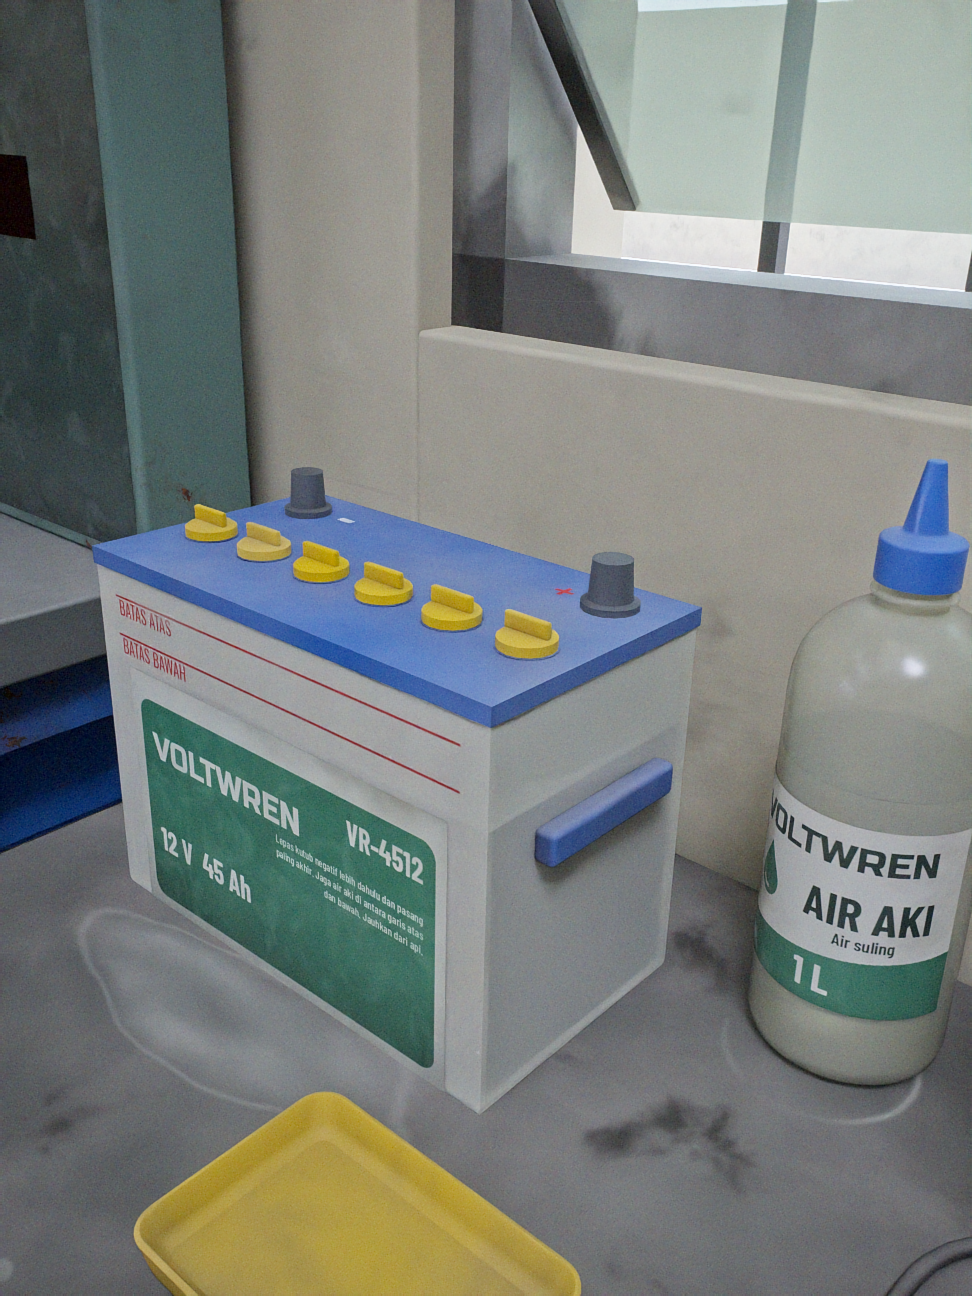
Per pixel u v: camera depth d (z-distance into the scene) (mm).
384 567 495
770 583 586
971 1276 419
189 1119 473
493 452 681
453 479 707
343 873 493
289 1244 417
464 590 510
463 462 698
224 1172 433
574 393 632
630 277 625
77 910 595
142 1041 512
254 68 721
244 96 733
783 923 487
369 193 688
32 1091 485
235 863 547
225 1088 488
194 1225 422
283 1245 417
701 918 602
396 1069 500
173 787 565
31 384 771
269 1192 437
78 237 691
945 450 513
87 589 719
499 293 685
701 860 664
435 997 475
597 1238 427
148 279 687
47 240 713
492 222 674
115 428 722
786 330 577
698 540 607
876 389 556
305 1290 401
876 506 540
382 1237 421
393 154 668
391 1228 424
